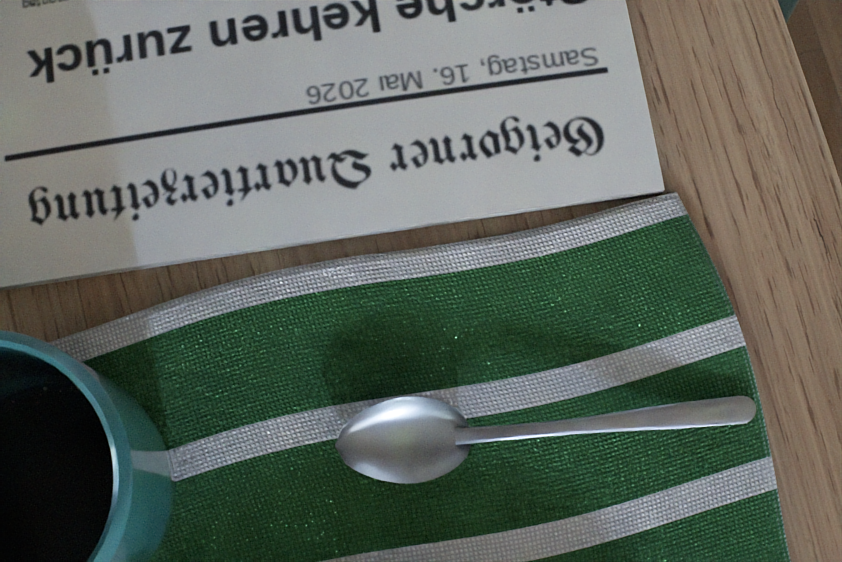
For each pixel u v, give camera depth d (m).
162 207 0.450
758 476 0.437
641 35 0.469
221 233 0.449
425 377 0.444
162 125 0.456
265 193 0.452
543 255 0.451
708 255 0.449
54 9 0.463
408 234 0.455
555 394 0.444
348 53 0.461
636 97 0.459
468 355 0.446
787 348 0.449
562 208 0.457
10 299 0.450
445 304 0.448
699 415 0.438
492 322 0.447
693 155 0.461
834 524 0.438
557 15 0.465
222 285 0.448
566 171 0.454
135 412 0.383
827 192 0.460
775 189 0.460
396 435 0.438
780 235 0.457
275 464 0.438
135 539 0.363
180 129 0.456
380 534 0.435
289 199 0.451
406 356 0.445
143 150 0.454
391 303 0.447
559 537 0.435
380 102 0.458
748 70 0.468
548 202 0.452
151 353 0.444
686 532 0.436
